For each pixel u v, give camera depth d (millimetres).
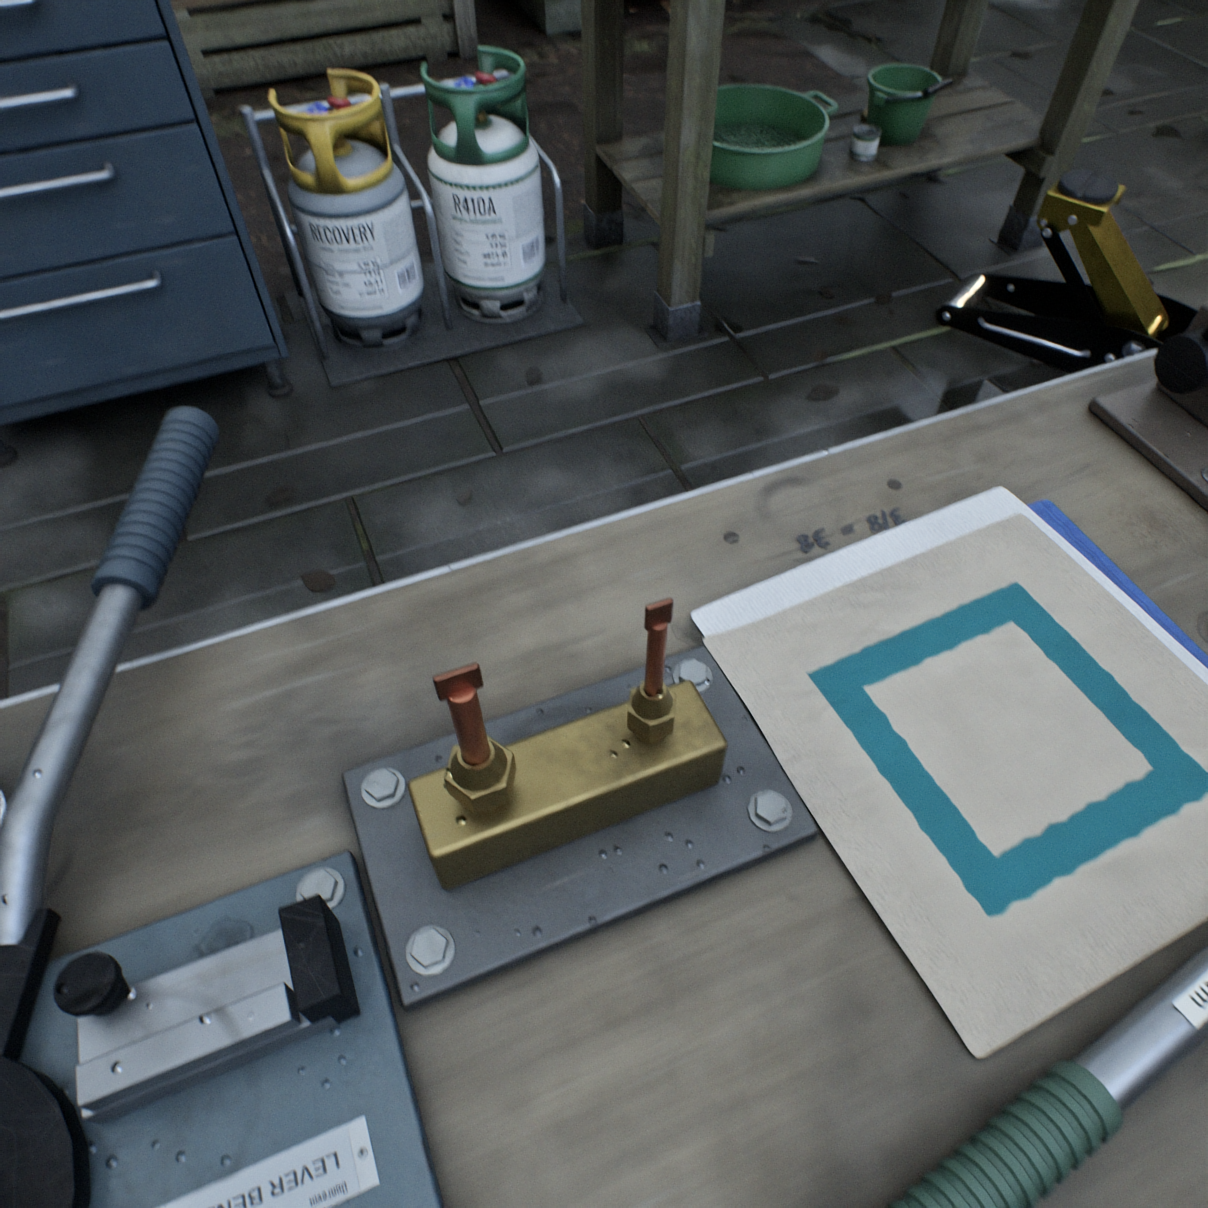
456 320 2027
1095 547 453
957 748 379
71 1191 266
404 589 439
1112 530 463
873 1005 319
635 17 3187
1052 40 3047
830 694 396
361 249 1752
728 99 2033
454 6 2824
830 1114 298
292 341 1993
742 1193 284
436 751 373
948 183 2432
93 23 1282
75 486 1707
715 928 336
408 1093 293
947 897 339
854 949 331
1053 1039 312
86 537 1624
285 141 1692
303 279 1790
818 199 2379
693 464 1744
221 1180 278
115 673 409
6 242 1443
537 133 2625
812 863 352
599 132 2006
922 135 2044
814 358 1945
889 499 477
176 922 328
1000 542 452
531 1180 286
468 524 1643
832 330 2013
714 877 341
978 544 451
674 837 349
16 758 382
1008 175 2459
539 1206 282
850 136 2054
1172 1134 294
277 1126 287
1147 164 2496
